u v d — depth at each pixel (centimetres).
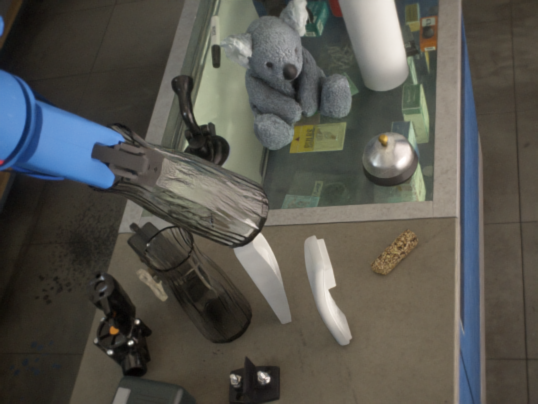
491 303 196.6
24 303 245.8
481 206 205.8
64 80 305.1
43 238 259.5
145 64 295.0
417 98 160.9
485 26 251.1
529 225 205.6
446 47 125.6
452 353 96.1
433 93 176.1
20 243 261.6
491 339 191.2
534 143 219.7
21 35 332.6
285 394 100.1
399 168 110.9
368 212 112.1
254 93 123.0
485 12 254.6
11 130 52.8
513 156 219.6
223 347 106.9
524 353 186.7
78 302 239.1
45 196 270.9
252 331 106.9
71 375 224.5
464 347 139.7
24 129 54.5
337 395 97.8
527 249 201.9
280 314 103.2
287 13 114.8
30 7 342.9
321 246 87.2
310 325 104.6
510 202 211.5
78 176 58.6
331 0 133.5
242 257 90.5
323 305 91.4
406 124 157.9
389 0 111.6
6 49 330.1
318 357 101.5
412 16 167.9
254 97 123.4
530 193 211.0
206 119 148.4
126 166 60.2
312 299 106.8
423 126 164.2
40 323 239.2
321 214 114.5
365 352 99.9
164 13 309.5
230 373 103.4
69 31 323.0
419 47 172.9
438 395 93.7
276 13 137.9
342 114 122.6
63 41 320.3
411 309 101.3
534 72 234.2
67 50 315.8
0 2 315.5
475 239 180.7
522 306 193.6
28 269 253.6
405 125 157.8
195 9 152.2
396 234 108.5
